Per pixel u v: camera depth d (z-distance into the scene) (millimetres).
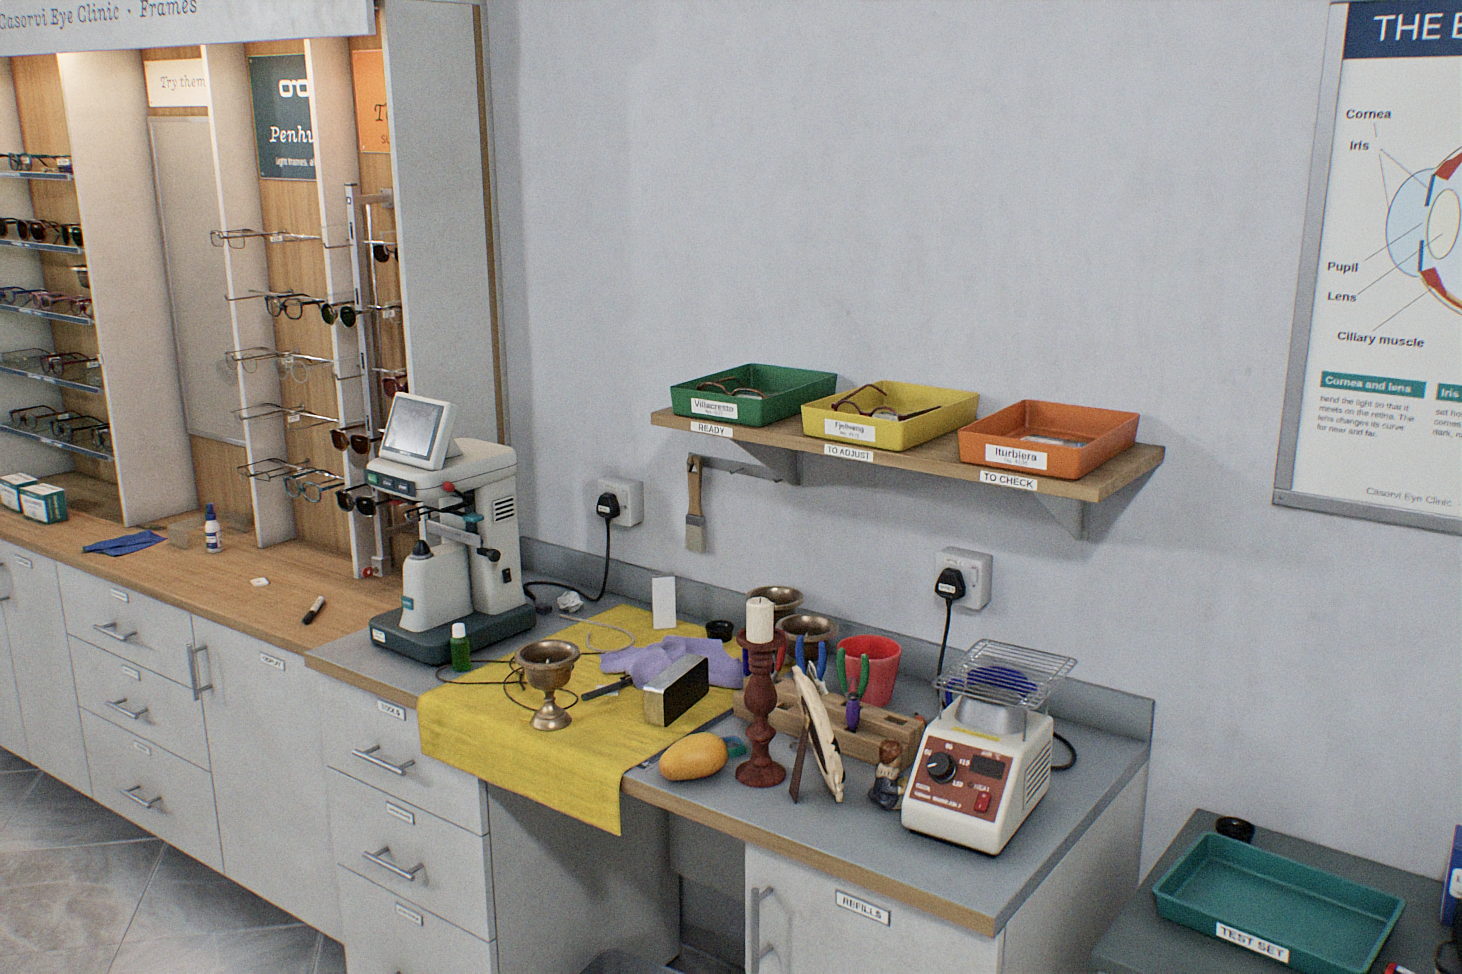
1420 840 1839
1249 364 1830
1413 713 1805
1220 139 1785
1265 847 1893
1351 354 1741
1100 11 1842
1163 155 1835
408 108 2428
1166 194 1845
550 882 2408
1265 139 1750
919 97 2039
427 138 2475
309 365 2920
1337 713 1868
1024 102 1939
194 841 3150
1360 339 1730
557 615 2569
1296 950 1605
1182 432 1910
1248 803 1979
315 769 2741
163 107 3214
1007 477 1798
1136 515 1981
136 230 3281
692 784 1924
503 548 2436
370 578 3009
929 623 2252
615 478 2606
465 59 2519
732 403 2069
